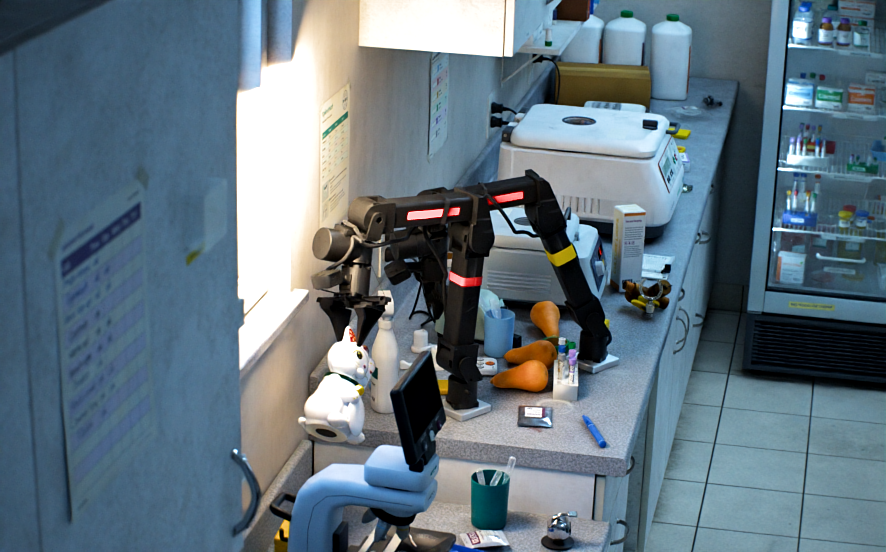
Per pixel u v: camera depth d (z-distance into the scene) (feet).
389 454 9.919
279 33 10.937
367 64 12.802
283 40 10.946
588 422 12.224
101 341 5.582
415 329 13.853
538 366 12.705
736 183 22.385
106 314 5.604
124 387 5.801
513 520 11.795
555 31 18.300
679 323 17.358
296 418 11.916
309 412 11.224
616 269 14.766
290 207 11.297
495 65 17.674
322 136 11.822
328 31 11.723
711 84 21.695
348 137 12.461
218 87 6.442
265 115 11.086
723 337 22.042
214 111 6.428
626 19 20.797
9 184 4.821
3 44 4.801
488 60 17.288
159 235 6.011
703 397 20.291
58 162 5.130
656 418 15.730
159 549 6.300
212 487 6.831
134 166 5.722
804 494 18.030
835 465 18.680
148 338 5.976
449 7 12.287
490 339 13.320
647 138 15.855
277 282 11.475
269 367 11.195
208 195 6.461
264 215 11.282
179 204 6.172
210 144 6.424
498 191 12.518
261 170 11.125
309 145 11.571
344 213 12.564
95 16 5.274
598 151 15.726
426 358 9.853
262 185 11.177
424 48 12.418
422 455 9.724
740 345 21.809
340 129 12.247
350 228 11.494
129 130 5.646
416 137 14.580
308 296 11.542
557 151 15.830
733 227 22.576
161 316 6.108
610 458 11.817
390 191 13.889
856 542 17.060
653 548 16.891
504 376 12.784
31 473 5.148
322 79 11.706
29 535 5.168
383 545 10.104
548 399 12.677
